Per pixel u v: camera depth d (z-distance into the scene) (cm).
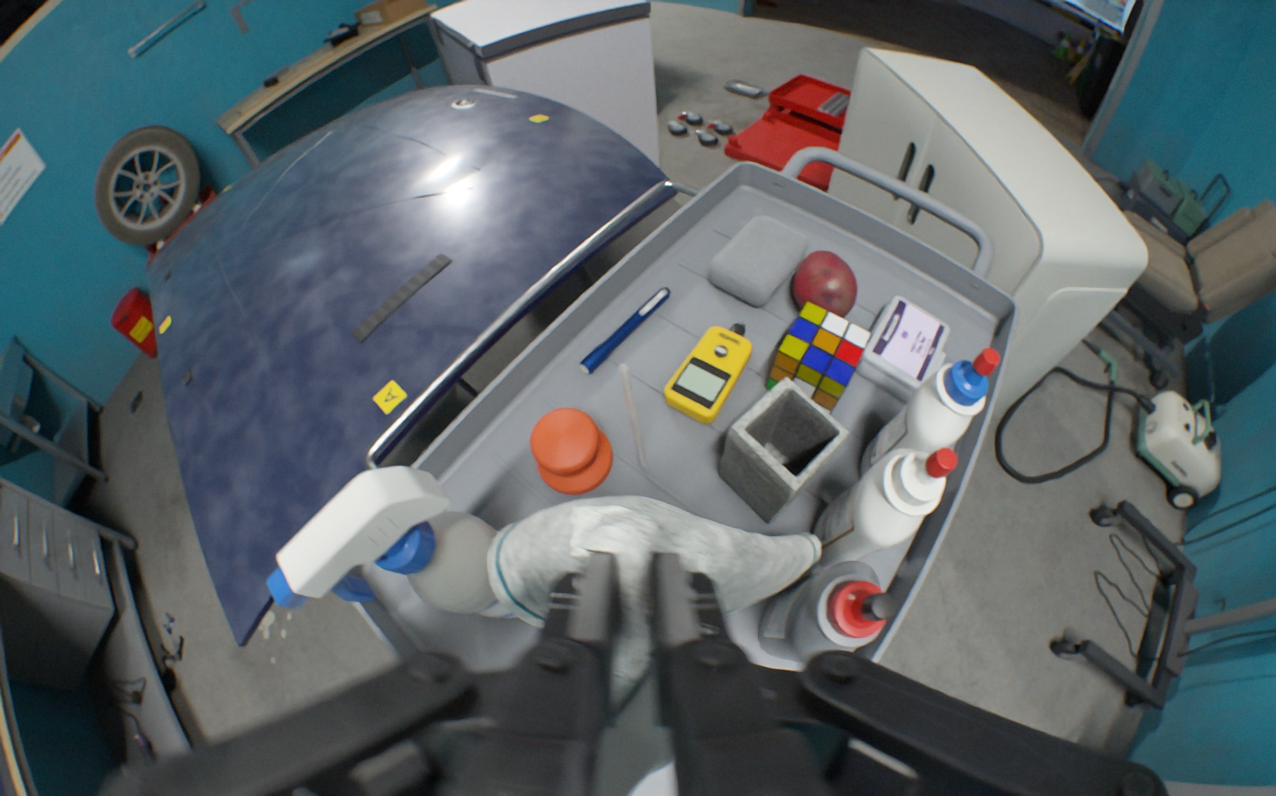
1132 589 91.9
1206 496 88.8
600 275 170.5
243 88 168.5
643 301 53.4
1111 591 94.0
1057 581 100.6
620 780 12.8
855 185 117.8
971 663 95.0
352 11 190.8
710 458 43.6
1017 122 71.5
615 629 9.5
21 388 96.2
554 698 5.4
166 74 121.4
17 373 93.1
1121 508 93.0
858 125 106.6
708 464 43.4
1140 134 166.7
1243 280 67.2
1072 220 54.7
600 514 11.3
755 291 49.0
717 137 209.4
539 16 120.1
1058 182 60.2
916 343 43.9
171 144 131.8
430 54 256.8
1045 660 89.8
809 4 360.4
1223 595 59.9
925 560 33.1
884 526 25.9
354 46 172.4
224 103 164.0
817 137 202.3
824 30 310.3
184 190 152.4
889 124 91.2
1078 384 131.7
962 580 107.1
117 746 66.3
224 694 98.9
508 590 23.8
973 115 71.4
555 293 168.0
